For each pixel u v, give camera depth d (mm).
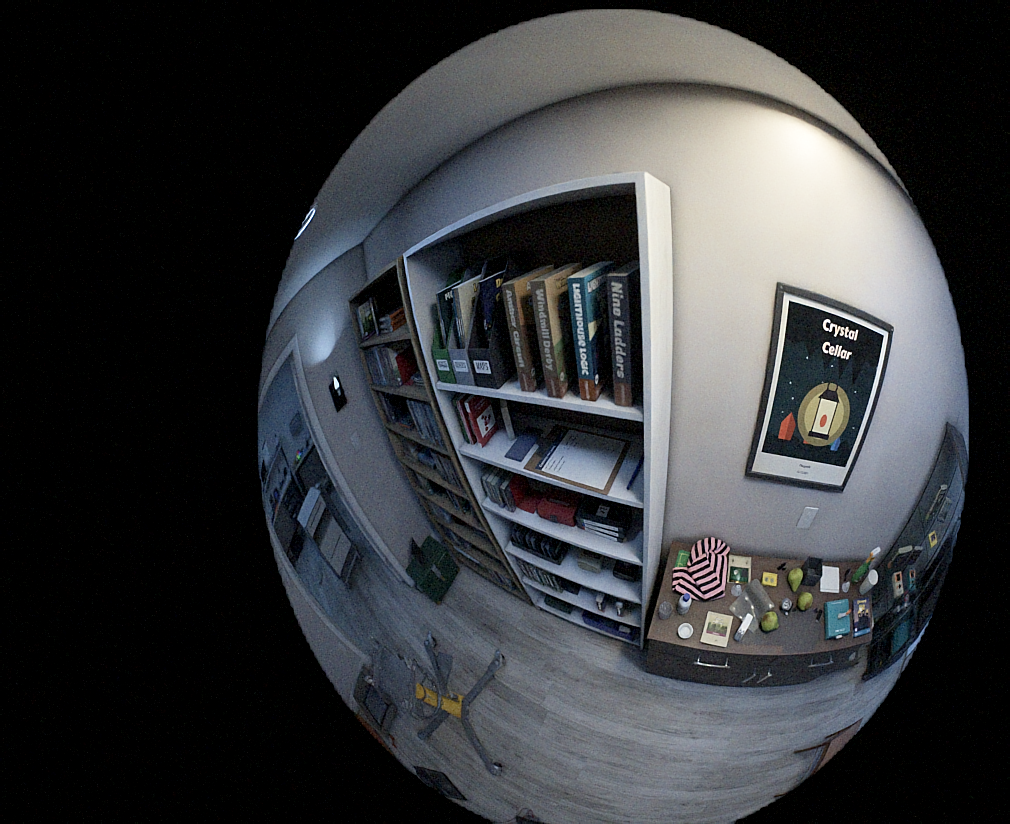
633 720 1191
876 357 556
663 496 1078
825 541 989
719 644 872
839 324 582
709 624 944
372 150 213
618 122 521
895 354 512
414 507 1923
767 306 671
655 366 609
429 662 1347
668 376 809
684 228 649
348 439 1257
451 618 1679
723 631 909
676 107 447
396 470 1730
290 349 593
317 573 1490
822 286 565
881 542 848
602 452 957
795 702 989
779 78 169
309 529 1138
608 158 596
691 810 529
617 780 845
